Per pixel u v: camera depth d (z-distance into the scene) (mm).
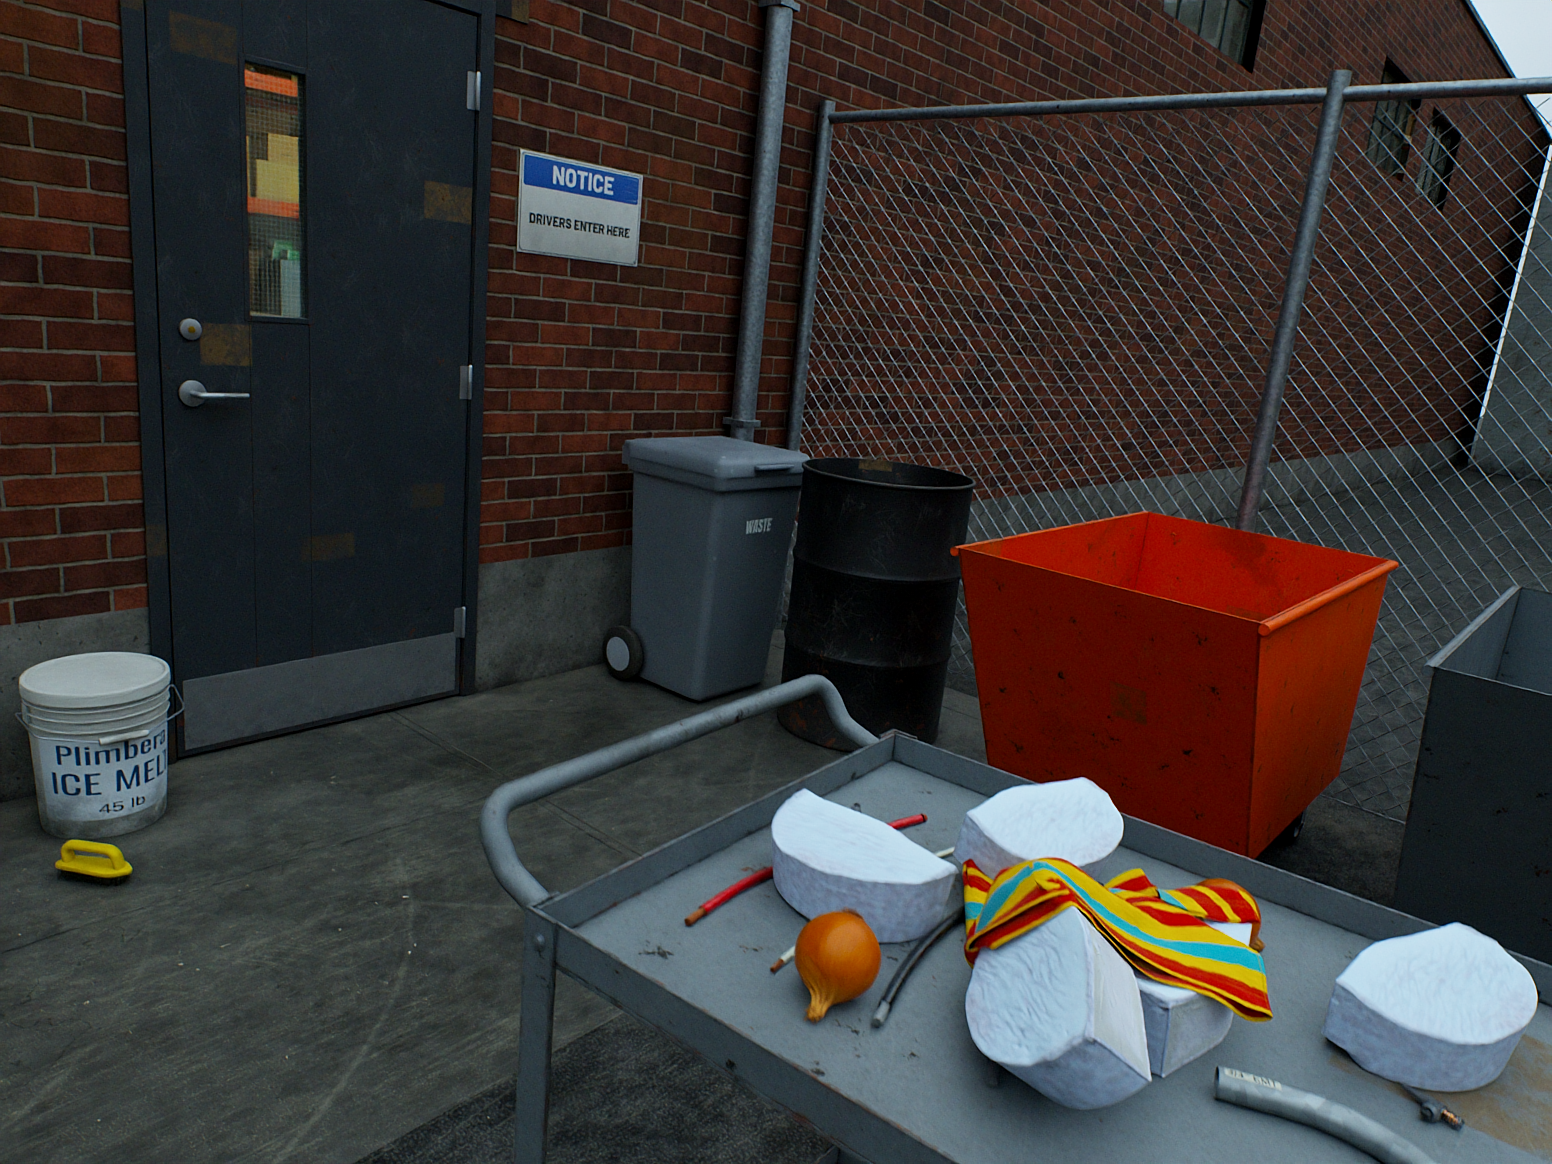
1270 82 7652
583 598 3881
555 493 3672
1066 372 6325
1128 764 2574
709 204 3892
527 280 3388
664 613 3715
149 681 2495
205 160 2619
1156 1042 827
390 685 3358
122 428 2619
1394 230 11162
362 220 2946
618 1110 1828
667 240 3782
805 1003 880
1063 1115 783
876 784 1310
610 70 3437
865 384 4861
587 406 3687
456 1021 2007
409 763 3044
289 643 3075
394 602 3301
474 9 3038
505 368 3403
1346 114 9097
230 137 2649
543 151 3322
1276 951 1030
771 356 4338
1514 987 887
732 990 887
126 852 2454
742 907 1012
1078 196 5936
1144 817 2644
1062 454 6541
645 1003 837
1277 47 7597
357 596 3202
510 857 959
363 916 2303
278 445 2918
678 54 3626
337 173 2865
